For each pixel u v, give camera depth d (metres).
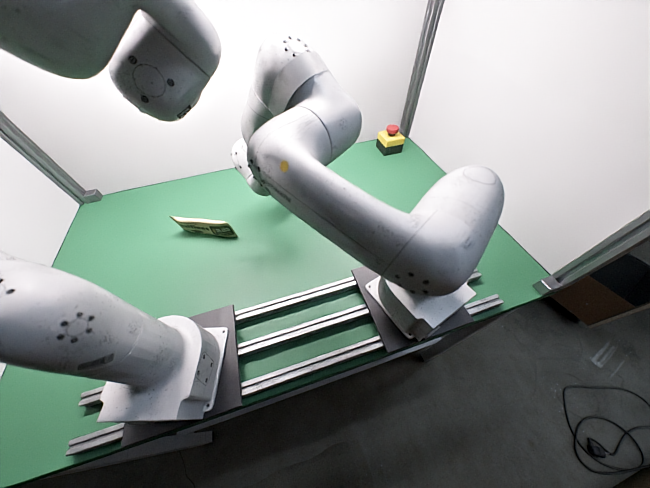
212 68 0.257
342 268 0.532
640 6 0.300
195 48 0.227
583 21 0.355
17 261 0.205
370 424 1.004
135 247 0.586
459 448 0.947
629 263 1.201
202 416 0.349
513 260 0.531
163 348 0.291
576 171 0.416
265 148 0.231
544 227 0.493
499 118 0.524
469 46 0.545
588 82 0.369
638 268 1.182
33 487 0.904
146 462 0.946
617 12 0.320
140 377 0.276
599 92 0.361
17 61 0.458
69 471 0.442
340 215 0.207
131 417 0.291
